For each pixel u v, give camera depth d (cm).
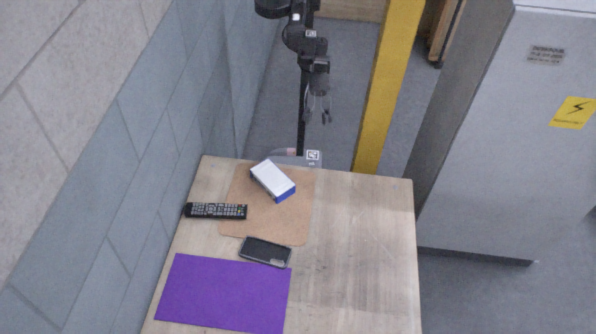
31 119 61.3
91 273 84.0
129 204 97.7
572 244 207.9
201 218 136.4
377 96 149.0
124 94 88.8
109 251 90.6
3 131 56.1
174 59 115.0
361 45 306.7
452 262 199.3
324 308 119.2
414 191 186.7
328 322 116.8
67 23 66.9
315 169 151.1
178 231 133.0
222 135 181.9
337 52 300.2
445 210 169.6
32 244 64.8
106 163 84.8
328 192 144.9
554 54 111.9
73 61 69.7
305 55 136.7
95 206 82.5
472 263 199.3
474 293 189.9
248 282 122.8
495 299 188.5
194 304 118.0
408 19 125.6
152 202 111.6
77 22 69.5
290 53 297.4
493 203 162.5
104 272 89.4
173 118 119.8
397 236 134.9
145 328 113.8
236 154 217.9
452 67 151.5
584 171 143.5
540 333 179.6
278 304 119.0
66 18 66.5
